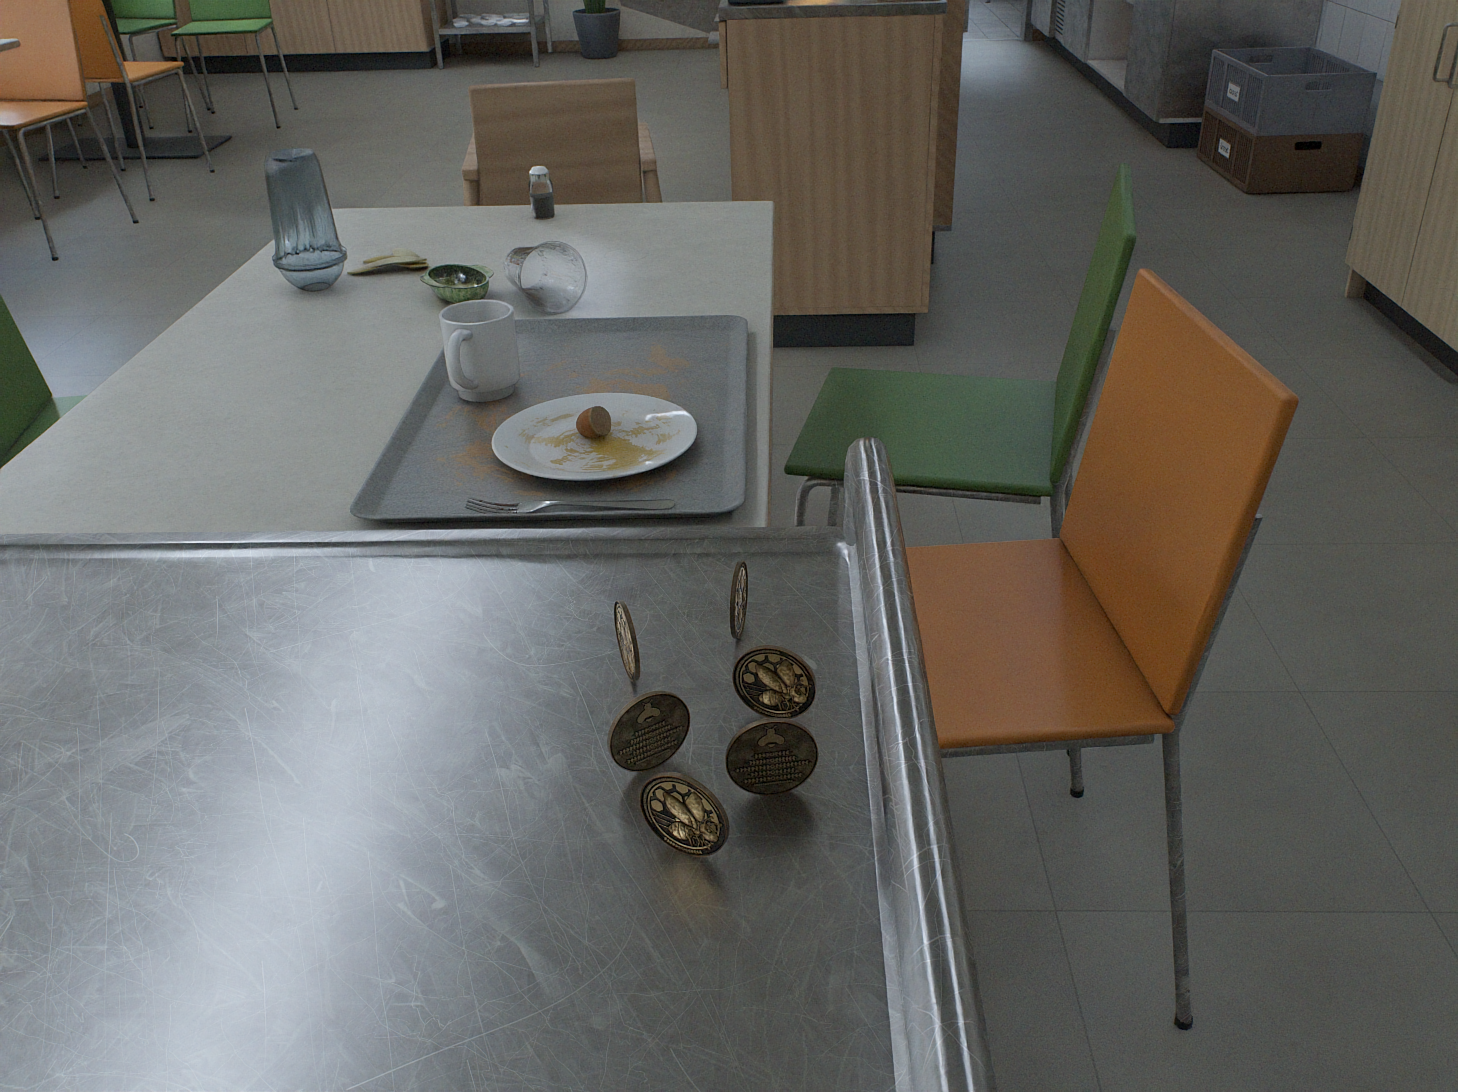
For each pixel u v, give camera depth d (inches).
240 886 22.55
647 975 20.57
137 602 30.95
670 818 22.71
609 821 23.74
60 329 153.89
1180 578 53.27
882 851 22.78
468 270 70.30
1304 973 64.75
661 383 57.79
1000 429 79.05
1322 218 180.16
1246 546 49.80
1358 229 146.24
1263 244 170.46
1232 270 161.44
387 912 21.91
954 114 156.24
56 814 24.34
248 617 30.22
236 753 25.79
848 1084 18.71
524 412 53.67
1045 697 55.19
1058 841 73.42
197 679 28.07
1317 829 73.73
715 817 22.15
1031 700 55.04
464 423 54.52
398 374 60.21
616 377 58.55
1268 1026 62.02
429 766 25.27
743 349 59.93
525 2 321.71
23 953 21.34
